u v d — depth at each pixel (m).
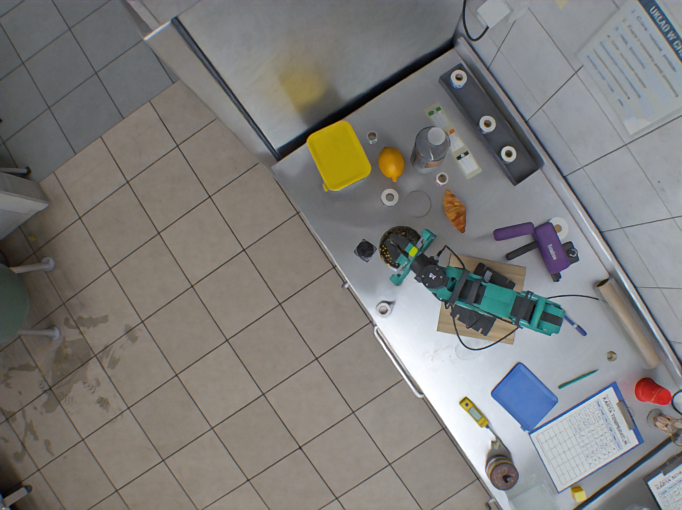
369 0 0.979
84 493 2.352
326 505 2.354
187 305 2.382
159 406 2.366
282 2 0.807
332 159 1.415
